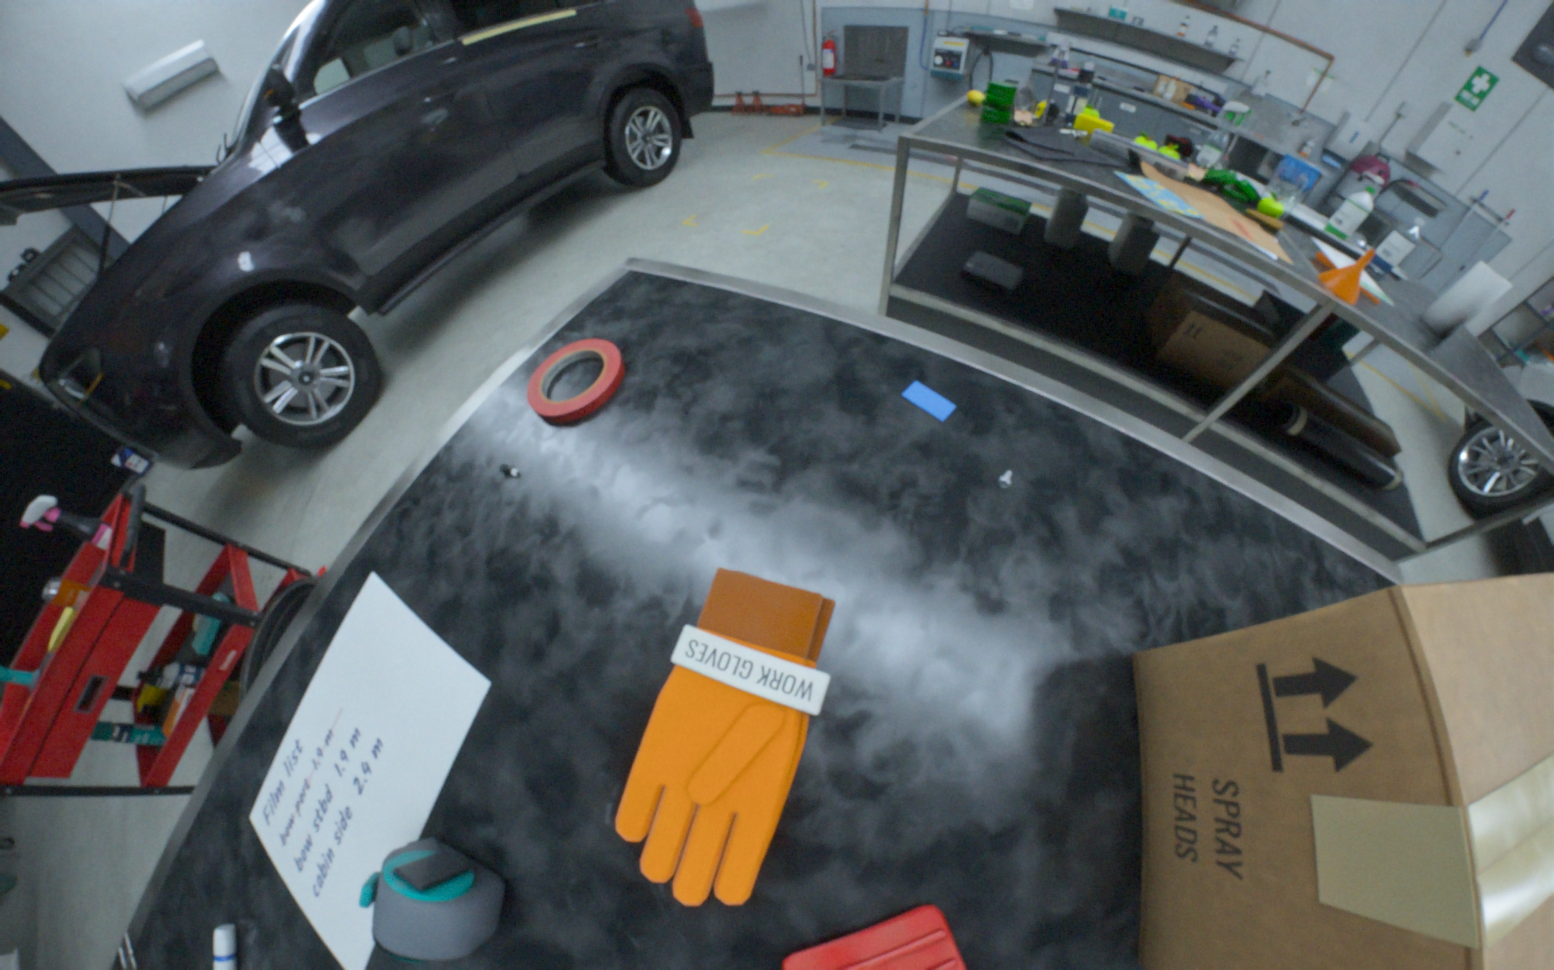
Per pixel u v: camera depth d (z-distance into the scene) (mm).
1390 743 53
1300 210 788
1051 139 849
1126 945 120
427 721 221
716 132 3645
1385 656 64
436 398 1632
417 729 217
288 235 959
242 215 767
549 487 326
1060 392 345
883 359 377
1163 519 268
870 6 2633
